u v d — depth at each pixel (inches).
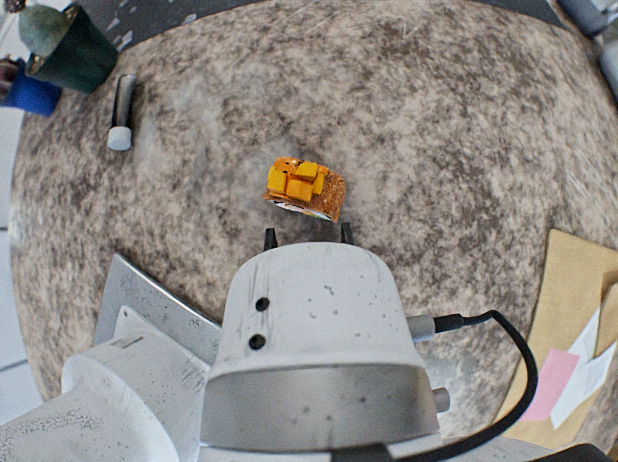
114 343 5.92
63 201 8.78
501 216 7.23
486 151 7.37
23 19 3.32
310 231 7.74
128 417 4.34
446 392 2.76
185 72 8.44
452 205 7.41
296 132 7.92
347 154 7.76
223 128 8.14
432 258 7.39
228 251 7.92
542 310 6.73
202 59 8.41
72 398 3.68
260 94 8.10
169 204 8.18
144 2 9.08
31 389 23.82
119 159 8.51
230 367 2.33
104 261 8.36
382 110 7.73
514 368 6.86
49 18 4.27
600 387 5.99
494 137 7.36
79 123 8.93
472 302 7.20
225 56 8.32
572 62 6.99
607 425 5.41
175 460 4.38
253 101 8.10
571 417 6.02
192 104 8.31
